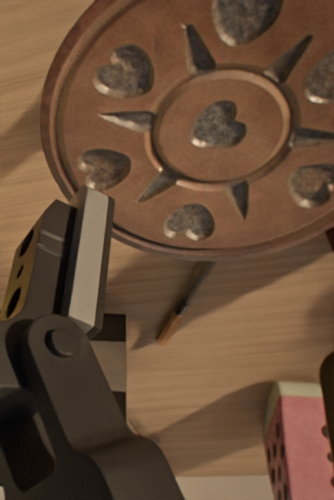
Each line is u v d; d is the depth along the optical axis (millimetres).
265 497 475
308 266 326
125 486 91
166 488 93
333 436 153
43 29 262
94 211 131
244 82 179
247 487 485
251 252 221
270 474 393
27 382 105
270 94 180
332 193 199
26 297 116
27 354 104
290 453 359
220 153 195
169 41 174
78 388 103
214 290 348
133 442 98
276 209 206
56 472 100
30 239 137
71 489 97
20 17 260
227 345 377
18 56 272
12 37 266
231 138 193
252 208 207
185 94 184
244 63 175
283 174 197
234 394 408
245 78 178
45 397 101
